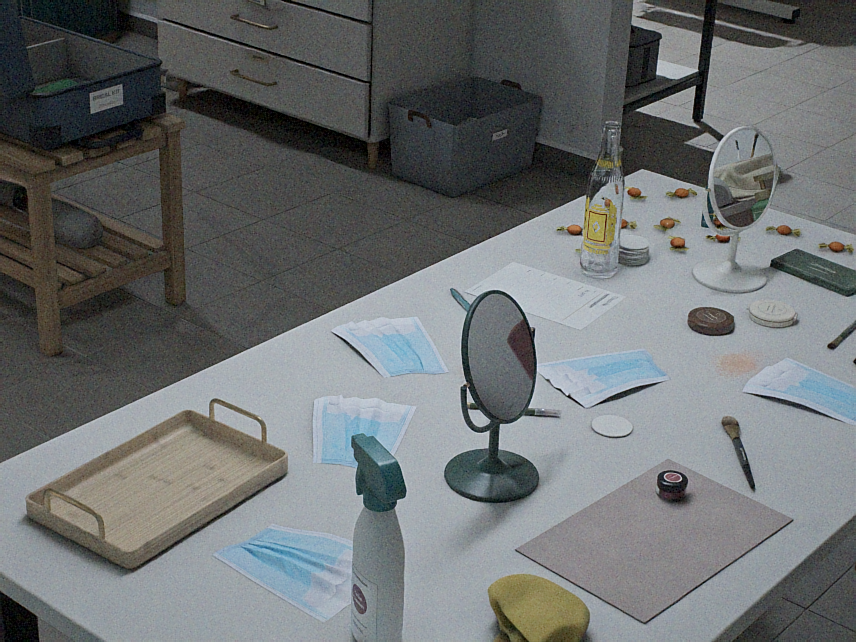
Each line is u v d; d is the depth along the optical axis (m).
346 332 2.311
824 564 3.163
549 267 2.563
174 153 3.918
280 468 1.955
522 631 1.654
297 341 2.296
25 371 3.750
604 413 2.142
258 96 5.166
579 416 2.132
